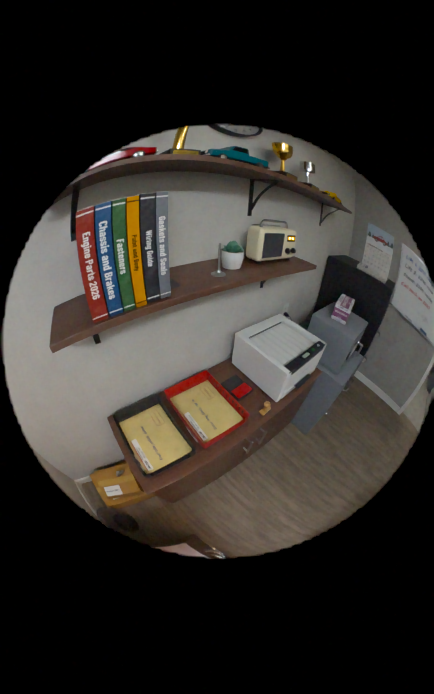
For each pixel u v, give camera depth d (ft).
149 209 1.146
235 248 2.186
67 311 1.502
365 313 4.282
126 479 3.144
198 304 2.936
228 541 2.643
